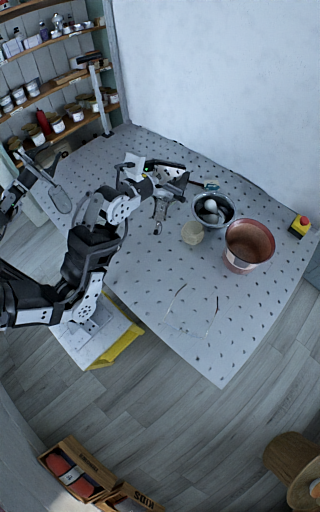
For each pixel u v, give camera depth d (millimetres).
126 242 764
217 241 754
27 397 1034
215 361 563
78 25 618
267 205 827
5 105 704
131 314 1343
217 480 757
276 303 636
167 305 652
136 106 1030
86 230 337
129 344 1151
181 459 862
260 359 1161
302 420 908
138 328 1038
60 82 828
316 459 460
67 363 1179
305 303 1311
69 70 977
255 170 830
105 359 1066
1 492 285
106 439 932
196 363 564
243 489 690
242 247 717
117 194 341
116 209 338
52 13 574
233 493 681
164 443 926
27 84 715
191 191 869
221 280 684
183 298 661
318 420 882
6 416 833
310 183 659
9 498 282
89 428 966
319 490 311
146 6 469
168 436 951
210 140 884
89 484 645
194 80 675
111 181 917
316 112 455
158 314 640
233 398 1054
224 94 645
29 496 378
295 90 456
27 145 1053
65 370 1155
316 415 905
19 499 317
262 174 815
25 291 288
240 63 500
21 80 799
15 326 271
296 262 701
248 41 416
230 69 542
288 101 503
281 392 1035
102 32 807
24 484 434
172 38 562
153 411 1037
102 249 345
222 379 537
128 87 938
